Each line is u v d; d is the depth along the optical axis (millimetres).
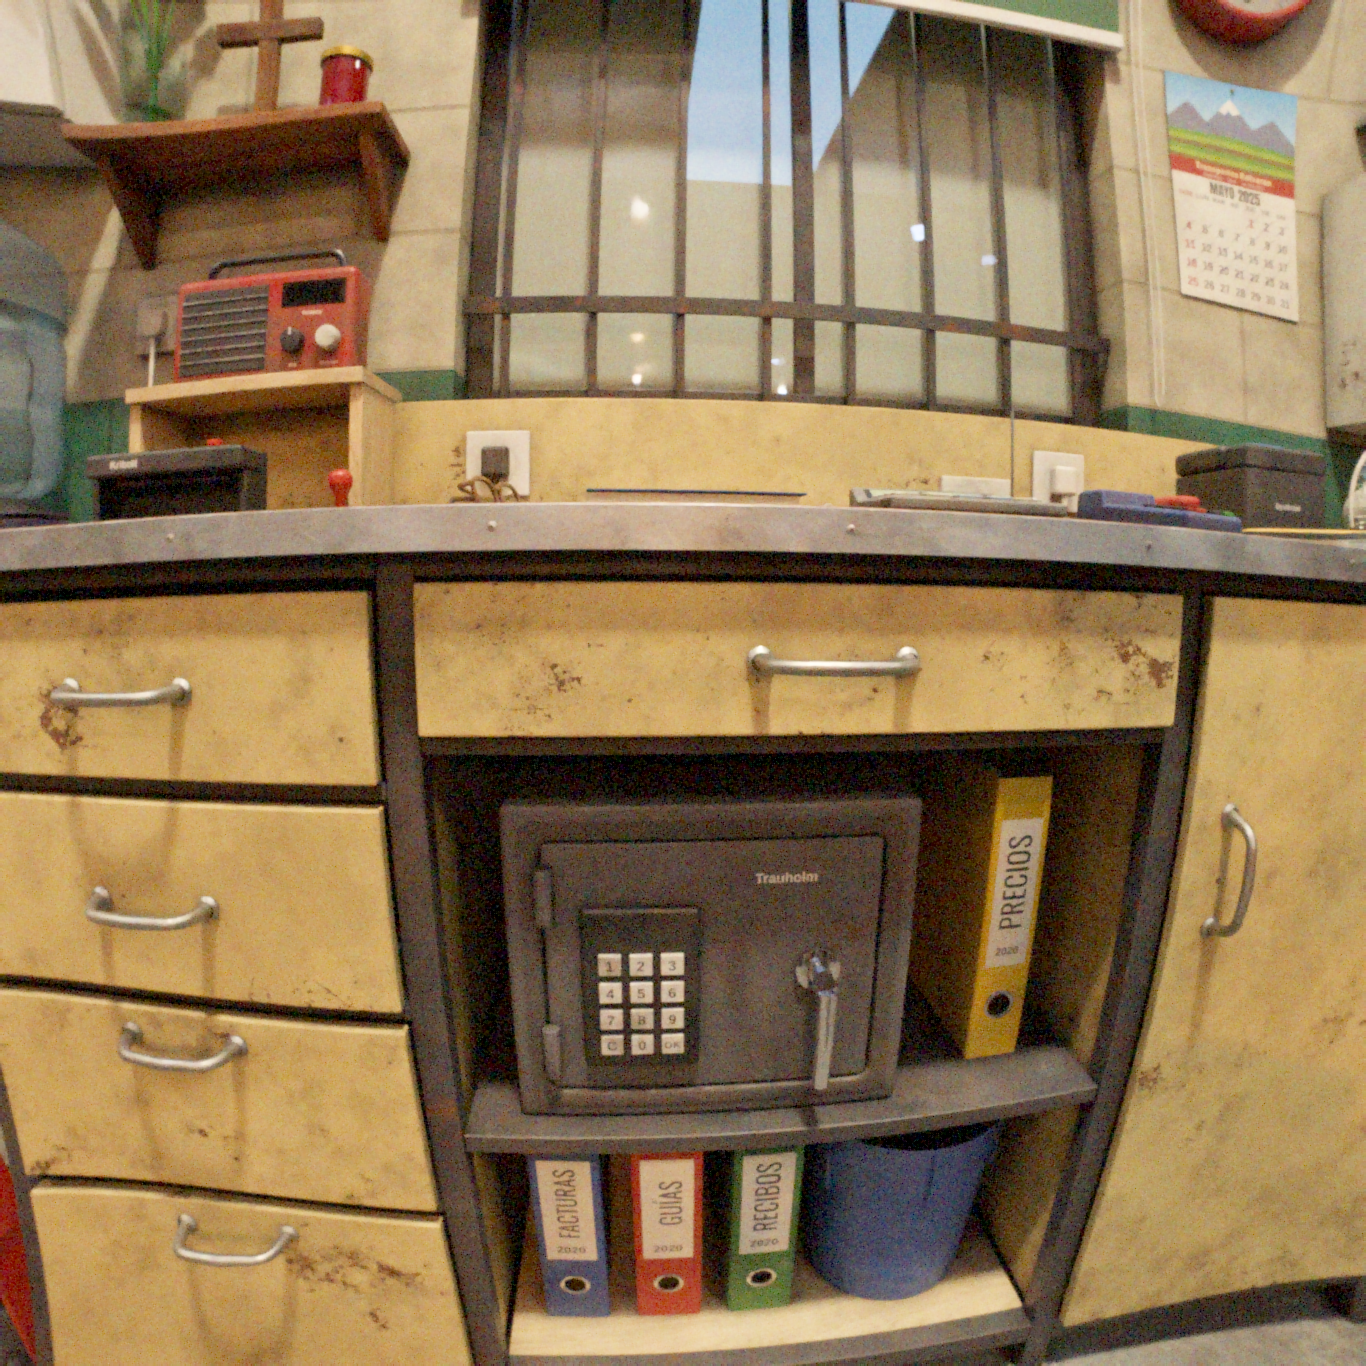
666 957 640
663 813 634
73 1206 594
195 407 893
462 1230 644
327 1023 593
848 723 584
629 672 565
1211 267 1075
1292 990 671
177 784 563
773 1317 776
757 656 564
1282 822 637
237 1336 630
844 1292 810
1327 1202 731
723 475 1036
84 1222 597
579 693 564
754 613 566
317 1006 583
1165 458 1085
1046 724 599
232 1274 618
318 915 572
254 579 547
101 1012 568
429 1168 619
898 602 574
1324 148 1064
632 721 570
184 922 530
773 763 767
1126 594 590
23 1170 601
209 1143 595
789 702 578
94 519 709
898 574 587
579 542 533
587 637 559
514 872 631
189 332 859
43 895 549
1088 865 757
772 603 567
